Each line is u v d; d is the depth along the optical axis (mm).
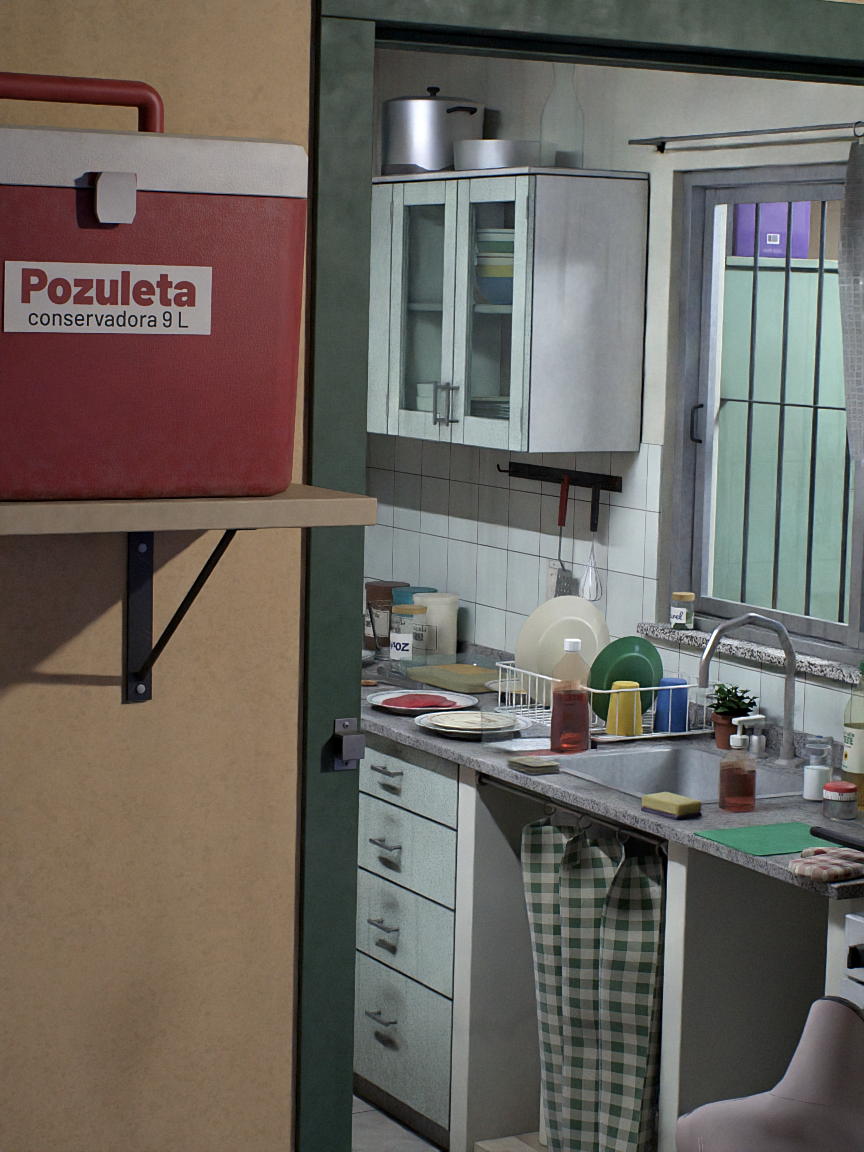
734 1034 4434
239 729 2136
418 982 5243
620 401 5476
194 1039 2148
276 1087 2192
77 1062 2097
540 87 5850
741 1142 3186
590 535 5711
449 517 6296
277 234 1845
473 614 6204
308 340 2126
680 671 5407
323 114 2100
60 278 1768
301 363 2125
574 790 4618
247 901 2158
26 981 2066
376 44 2189
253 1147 2188
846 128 4850
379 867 5377
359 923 5471
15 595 2024
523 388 5353
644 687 5221
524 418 5363
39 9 1979
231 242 1828
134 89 1883
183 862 2124
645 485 5504
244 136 2076
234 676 2128
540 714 5351
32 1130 2084
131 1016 2116
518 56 2267
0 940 2051
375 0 2112
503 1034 5094
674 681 5158
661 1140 4440
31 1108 2081
